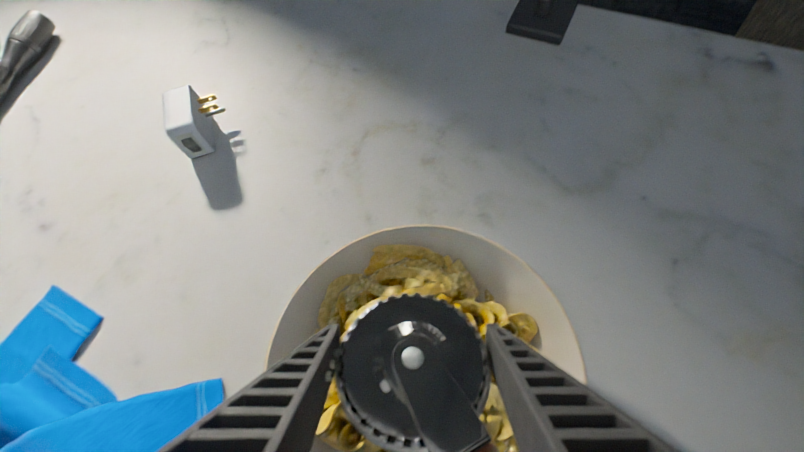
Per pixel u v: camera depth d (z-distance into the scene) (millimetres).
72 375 306
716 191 332
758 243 310
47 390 304
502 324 259
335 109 406
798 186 327
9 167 411
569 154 359
